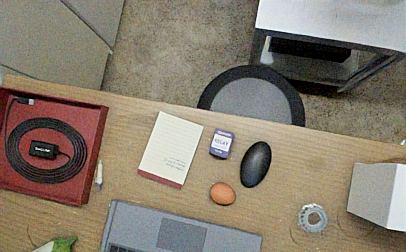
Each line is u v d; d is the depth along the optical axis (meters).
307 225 0.708
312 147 0.745
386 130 1.460
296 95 1.001
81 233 0.755
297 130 0.751
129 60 1.565
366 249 0.714
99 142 0.764
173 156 0.752
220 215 0.741
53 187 0.767
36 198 0.770
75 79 1.230
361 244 0.716
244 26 1.549
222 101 1.001
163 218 0.728
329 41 0.944
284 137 0.751
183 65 1.547
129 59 1.565
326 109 1.485
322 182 0.735
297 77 1.370
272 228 0.731
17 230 0.764
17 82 0.803
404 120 1.459
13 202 0.772
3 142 0.786
